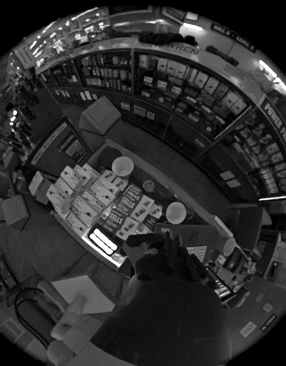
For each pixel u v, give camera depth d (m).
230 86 0.215
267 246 0.784
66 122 0.498
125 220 0.359
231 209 1.266
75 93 1.180
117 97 1.003
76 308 0.246
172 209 0.397
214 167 1.119
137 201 0.369
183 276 0.061
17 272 0.982
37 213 0.785
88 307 0.340
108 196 0.350
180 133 1.046
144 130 1.476
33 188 0.694
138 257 0.075
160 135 1.325
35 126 0.325
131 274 0.063
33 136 0.357
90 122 0.634
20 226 0.593
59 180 0.320
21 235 1.174
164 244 0.113
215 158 0.987
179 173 1.381
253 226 0.680
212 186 1.367
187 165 1.402
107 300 0.359
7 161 0.456
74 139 0.684
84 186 0.360
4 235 1.118
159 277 0.054
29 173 0.680
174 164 1.398
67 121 0.497
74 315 0.197
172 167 1.391
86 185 0.368
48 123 0.393
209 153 1.005
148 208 0.366
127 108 1.147
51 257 1.160
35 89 0.157
